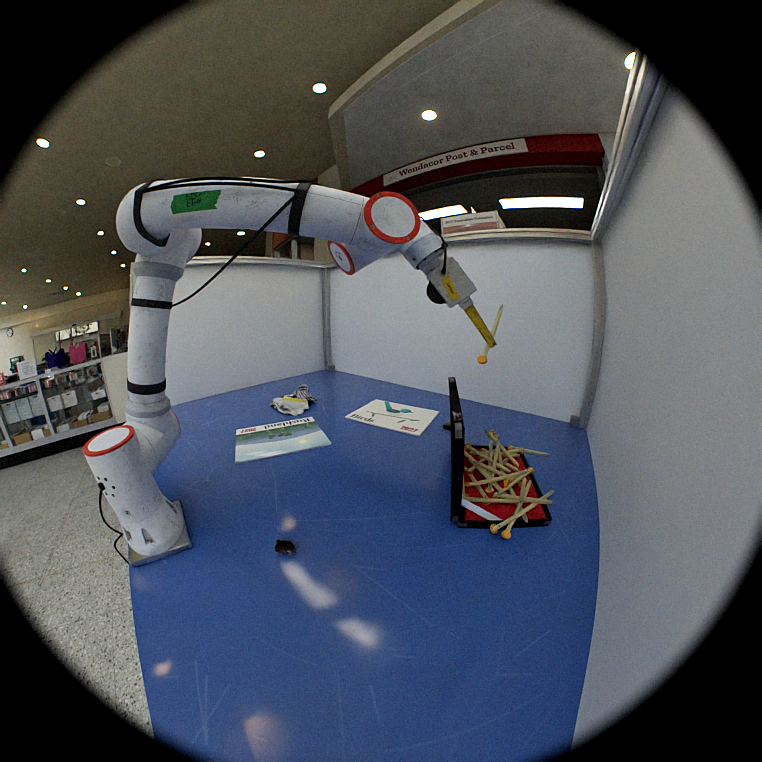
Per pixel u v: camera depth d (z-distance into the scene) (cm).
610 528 20.6
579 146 60.2
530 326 79.1
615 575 11.8
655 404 18.0
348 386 129.6
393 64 44.2
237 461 56.0
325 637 16.6
